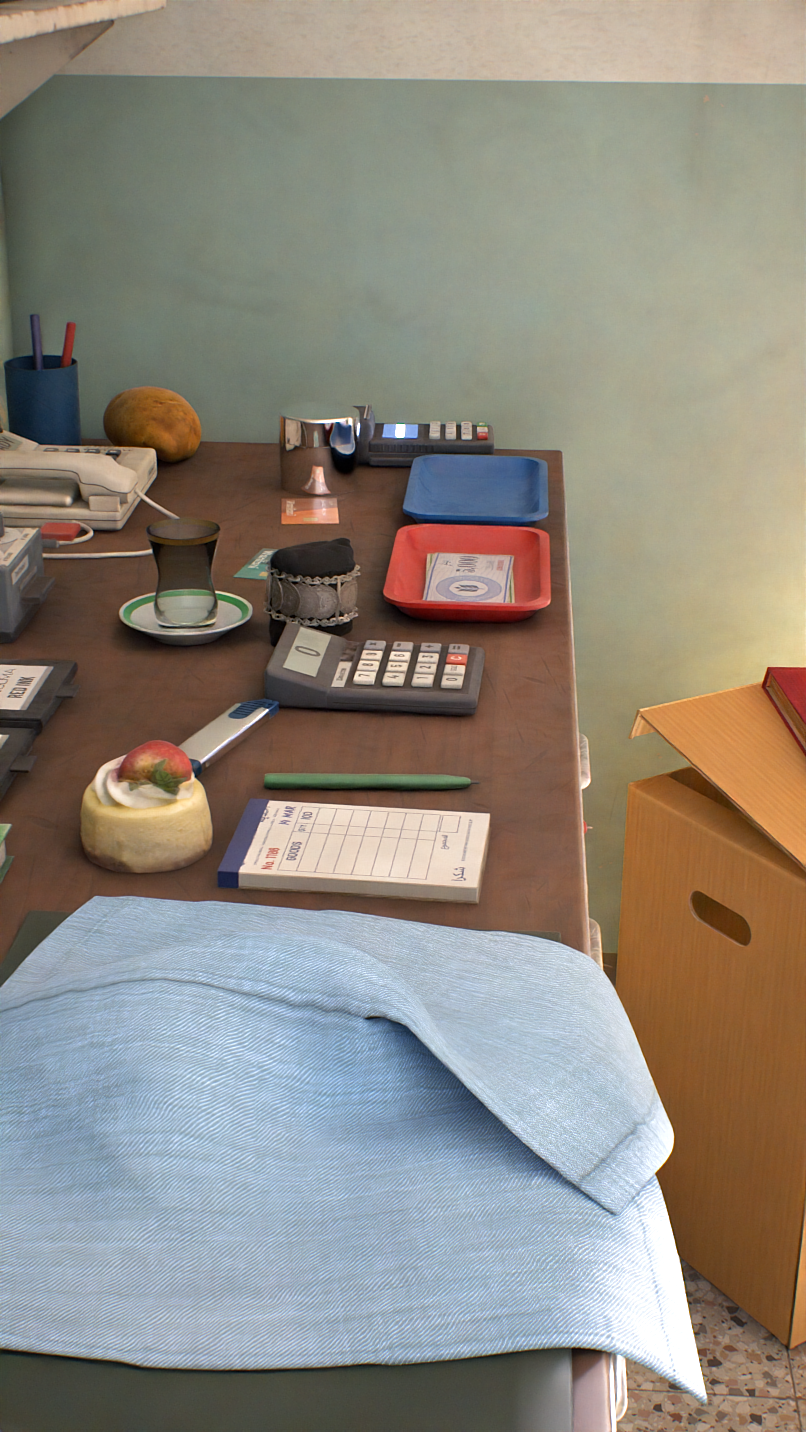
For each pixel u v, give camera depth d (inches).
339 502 73.55
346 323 83.67
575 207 81.06
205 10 79.07
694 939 74.57
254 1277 30.87
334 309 83.47
